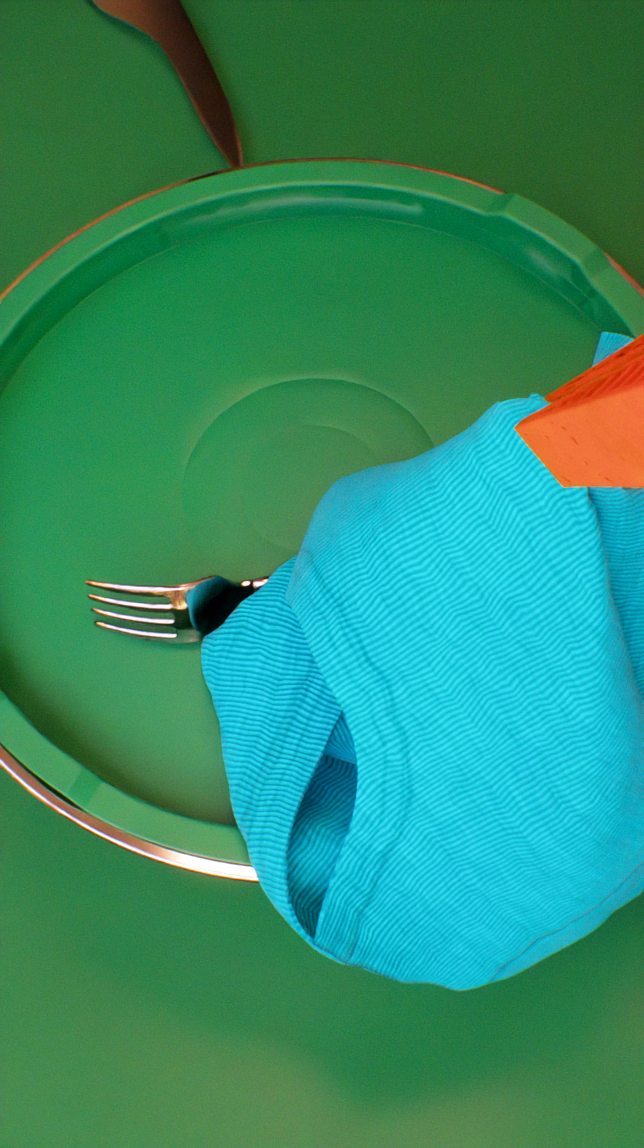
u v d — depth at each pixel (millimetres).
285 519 593
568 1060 642
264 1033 653
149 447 613
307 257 656
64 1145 638
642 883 591
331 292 645
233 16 913
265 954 668
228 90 887
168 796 555
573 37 892
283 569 558
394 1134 633
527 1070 641
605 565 444
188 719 564
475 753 497
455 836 514
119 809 534
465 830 512
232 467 605
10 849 695
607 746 478
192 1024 656
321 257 655
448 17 904
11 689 578
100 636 581
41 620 587
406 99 878
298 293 645
